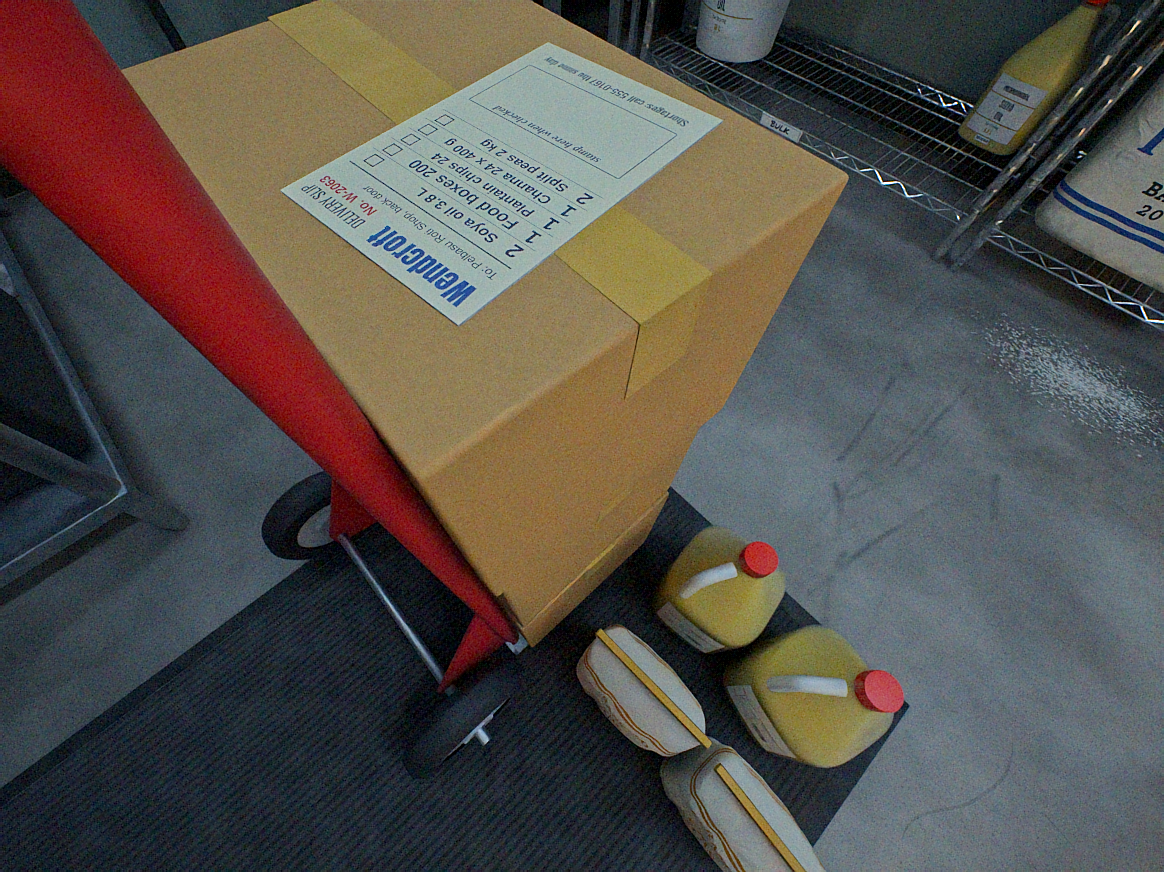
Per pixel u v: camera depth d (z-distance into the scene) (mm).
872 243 1292
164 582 887
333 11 349
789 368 1103
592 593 865
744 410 1051
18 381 738
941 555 901
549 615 682
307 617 849
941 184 1405
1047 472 979
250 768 746
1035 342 1133
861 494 959
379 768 745
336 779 739
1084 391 1067
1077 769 746
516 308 217
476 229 239
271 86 304
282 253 234
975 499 953
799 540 916
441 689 675
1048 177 1308
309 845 702
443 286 221
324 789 733
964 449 1004
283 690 796
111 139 81
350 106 293
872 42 1440
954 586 875
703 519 934
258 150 273
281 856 696
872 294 1206
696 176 260
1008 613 853
